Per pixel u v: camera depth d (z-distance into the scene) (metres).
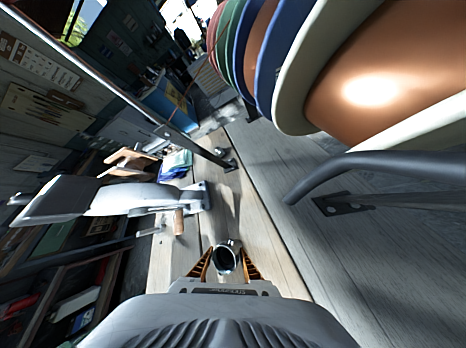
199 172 0.352
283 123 0.075
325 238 0.159
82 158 1.633
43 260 0.828
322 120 0.056
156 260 0.267
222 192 0.276
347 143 0.053
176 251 0.255
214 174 0.318
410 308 0.110
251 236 0.201
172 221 0.304
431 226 0.517
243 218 0.223
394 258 0.127
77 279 1.140
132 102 0.104
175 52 3.156
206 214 0.266
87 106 1.177
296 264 0.160
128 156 0.204
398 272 0.121
